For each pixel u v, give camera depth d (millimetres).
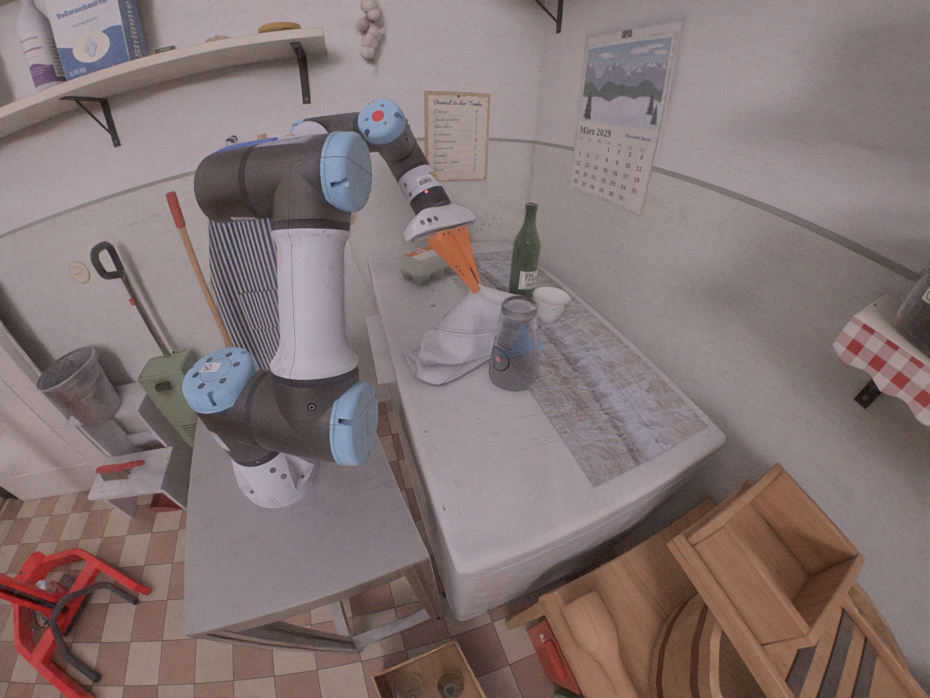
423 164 464
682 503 671
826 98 244
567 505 382
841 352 189
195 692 555
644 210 655
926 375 122
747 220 429
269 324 1028
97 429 894
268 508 371
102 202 618
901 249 216
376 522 373
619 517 435
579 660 370
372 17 588
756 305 449
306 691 636
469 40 732
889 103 176
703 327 573
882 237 235
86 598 644
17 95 346
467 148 948
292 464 382
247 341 1044
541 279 883
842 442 318
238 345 1030
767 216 392
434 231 480
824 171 285
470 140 934
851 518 294
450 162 962
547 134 917
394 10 625
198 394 264
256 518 357
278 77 644
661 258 645
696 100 440
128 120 537
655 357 722
